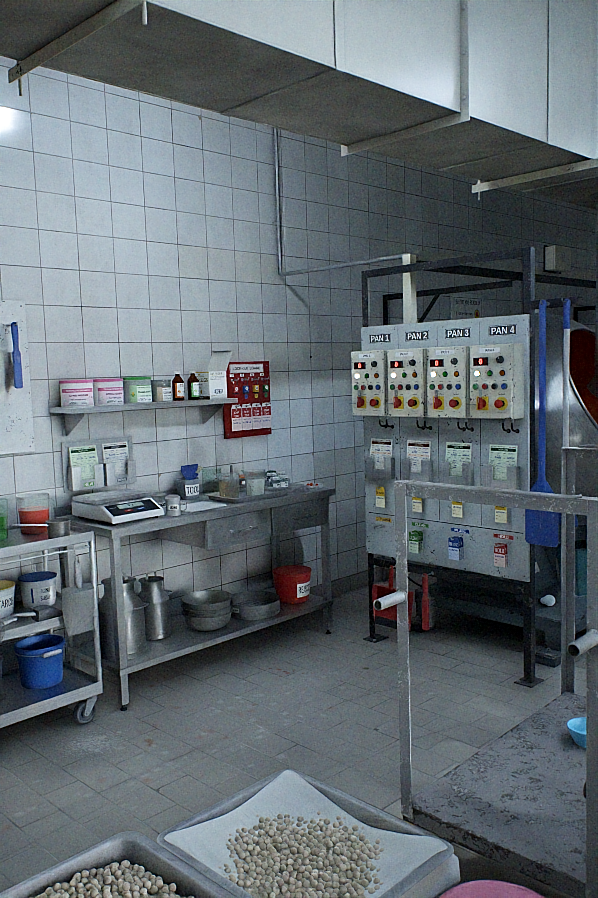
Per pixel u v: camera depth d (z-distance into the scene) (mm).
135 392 3964
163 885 1649
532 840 2237
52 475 3869
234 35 2007
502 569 3840
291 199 4888
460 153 3192
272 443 4881
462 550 3970
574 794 2466
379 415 4147
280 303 4868
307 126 2771
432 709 3567
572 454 3116
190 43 2041
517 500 2070
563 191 3975
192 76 2267
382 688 3816
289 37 2115
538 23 2989
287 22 2107
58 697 3395
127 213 4087
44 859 2558
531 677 3806
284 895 1781
